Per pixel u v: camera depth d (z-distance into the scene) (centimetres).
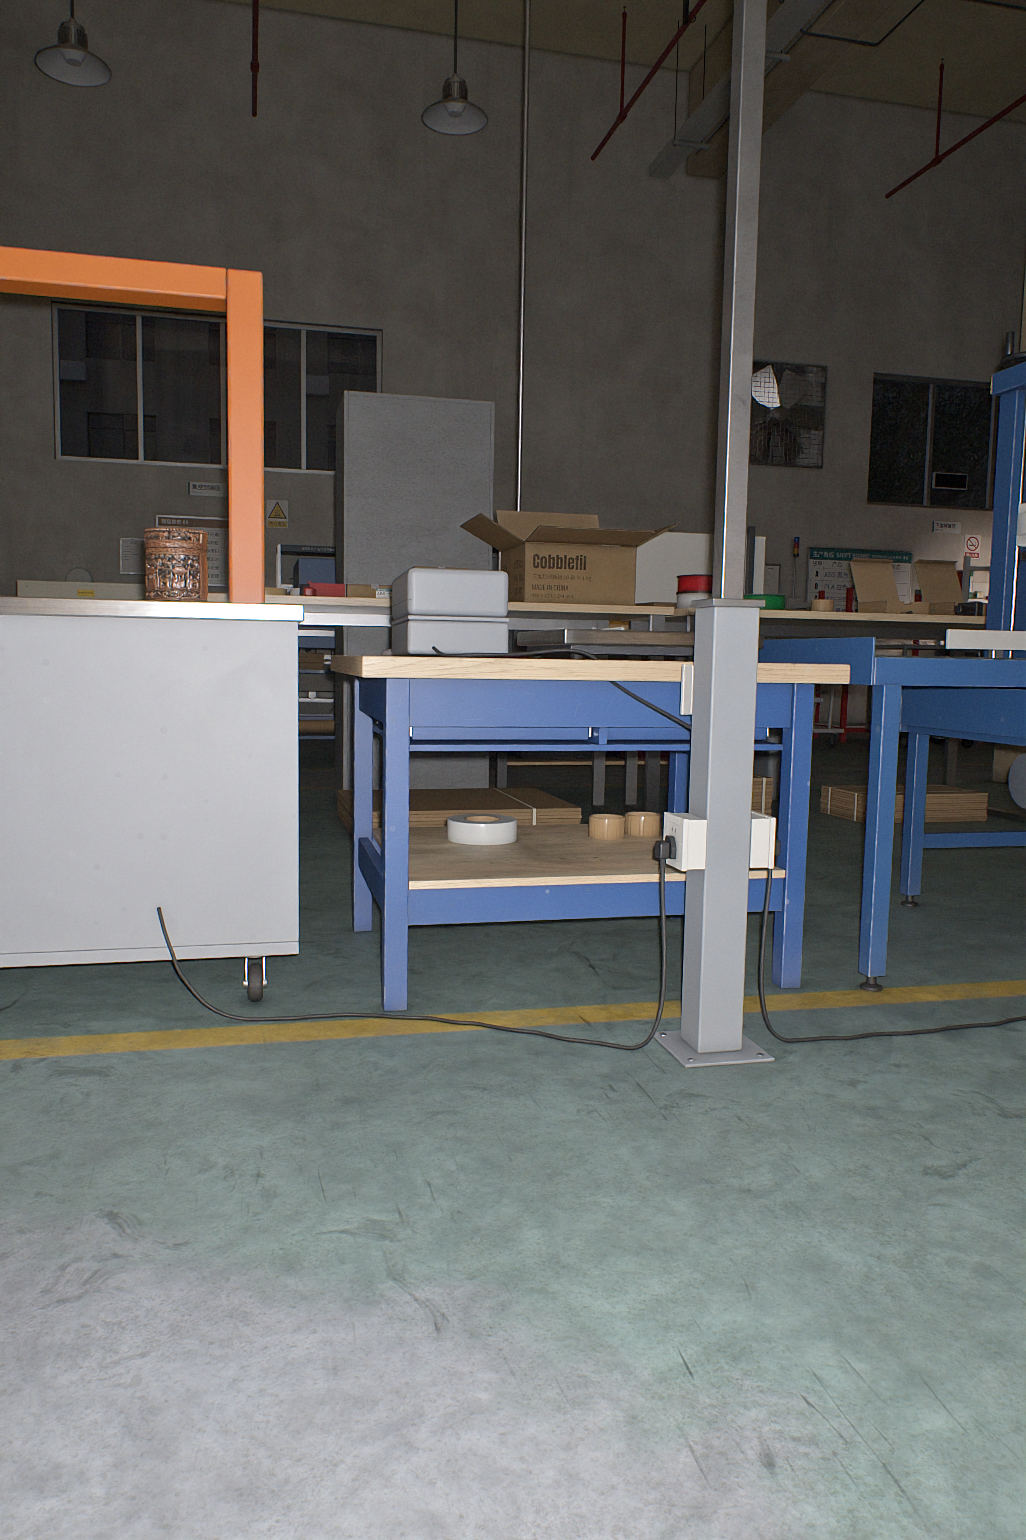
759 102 169.3
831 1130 154.6
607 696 207.2
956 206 1173.9
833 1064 180.1
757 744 218.4
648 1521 83.8
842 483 1177.2
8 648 186.8
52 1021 194.2
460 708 200.8
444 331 1063.2
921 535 1205.6
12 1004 203.1
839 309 1155.4
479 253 1063.1
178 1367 100.8
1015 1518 84.7
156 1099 161.1
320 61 1011.4
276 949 202.9
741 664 176.4
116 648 190.8
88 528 1007.6
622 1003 210.1
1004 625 305.0
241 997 209.6
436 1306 111.0
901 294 1169.9
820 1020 202.2
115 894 195.2
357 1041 186.8
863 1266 119.8
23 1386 97.9
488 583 211.1
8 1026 191.2
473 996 212.8
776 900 220.0
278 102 1006.8
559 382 1094.5
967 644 281.7
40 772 190.1
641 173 1091.5
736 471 174.8
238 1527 82.5
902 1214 131.3
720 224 1115.7
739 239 170.9
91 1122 152.9
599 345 1100.0
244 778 198.3
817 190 1135.9
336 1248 121.5
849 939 262.1
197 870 198.0
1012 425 300.1
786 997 215.7
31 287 208.0
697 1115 158.9
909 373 1181.7
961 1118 159.5
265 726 198.1
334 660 250.8
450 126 808.0
